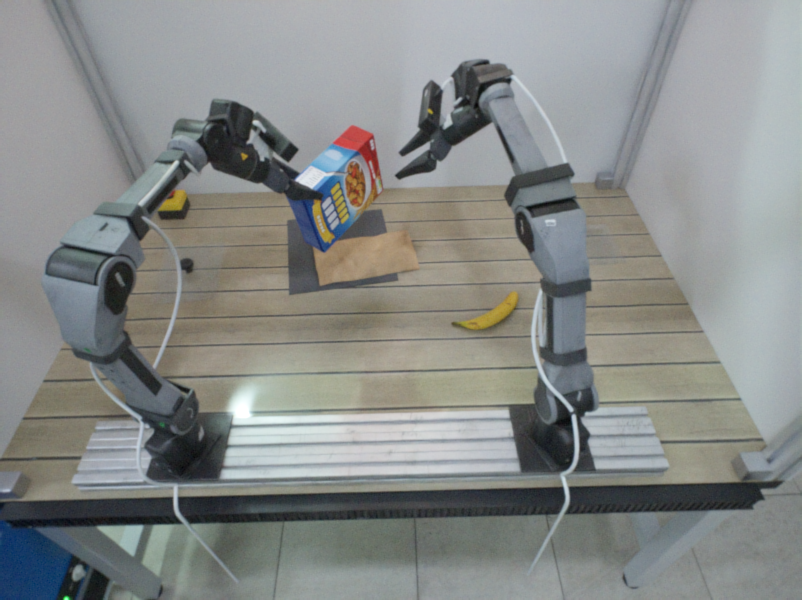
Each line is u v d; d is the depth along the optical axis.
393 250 1.302
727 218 1.033
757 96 0.938
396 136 1.403
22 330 1.022
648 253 1.302
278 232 1.395
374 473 0.878
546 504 0.878
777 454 0.870
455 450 0.904
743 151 0.980
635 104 1.332
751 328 0.972
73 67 1.208
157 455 0.832
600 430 0.923
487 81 0.810
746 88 0.967
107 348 0.643
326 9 1.170
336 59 1.252
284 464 0.895
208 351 1.119
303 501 0.891
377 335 1.139
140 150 1.421
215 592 1.447
